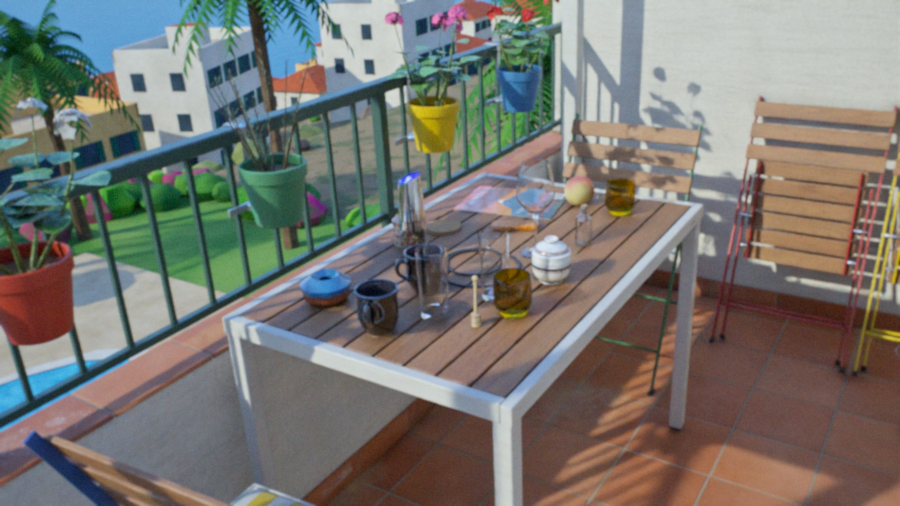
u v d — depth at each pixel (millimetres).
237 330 1663
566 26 2848
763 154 2794
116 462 1114
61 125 1231
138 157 1563
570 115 2966
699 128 2566
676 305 3176
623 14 3003
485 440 2428
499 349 1499
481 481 2254
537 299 1682
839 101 2708
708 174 3048
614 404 2570
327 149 2049
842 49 2647
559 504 2152
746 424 2439
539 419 2514
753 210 2804
